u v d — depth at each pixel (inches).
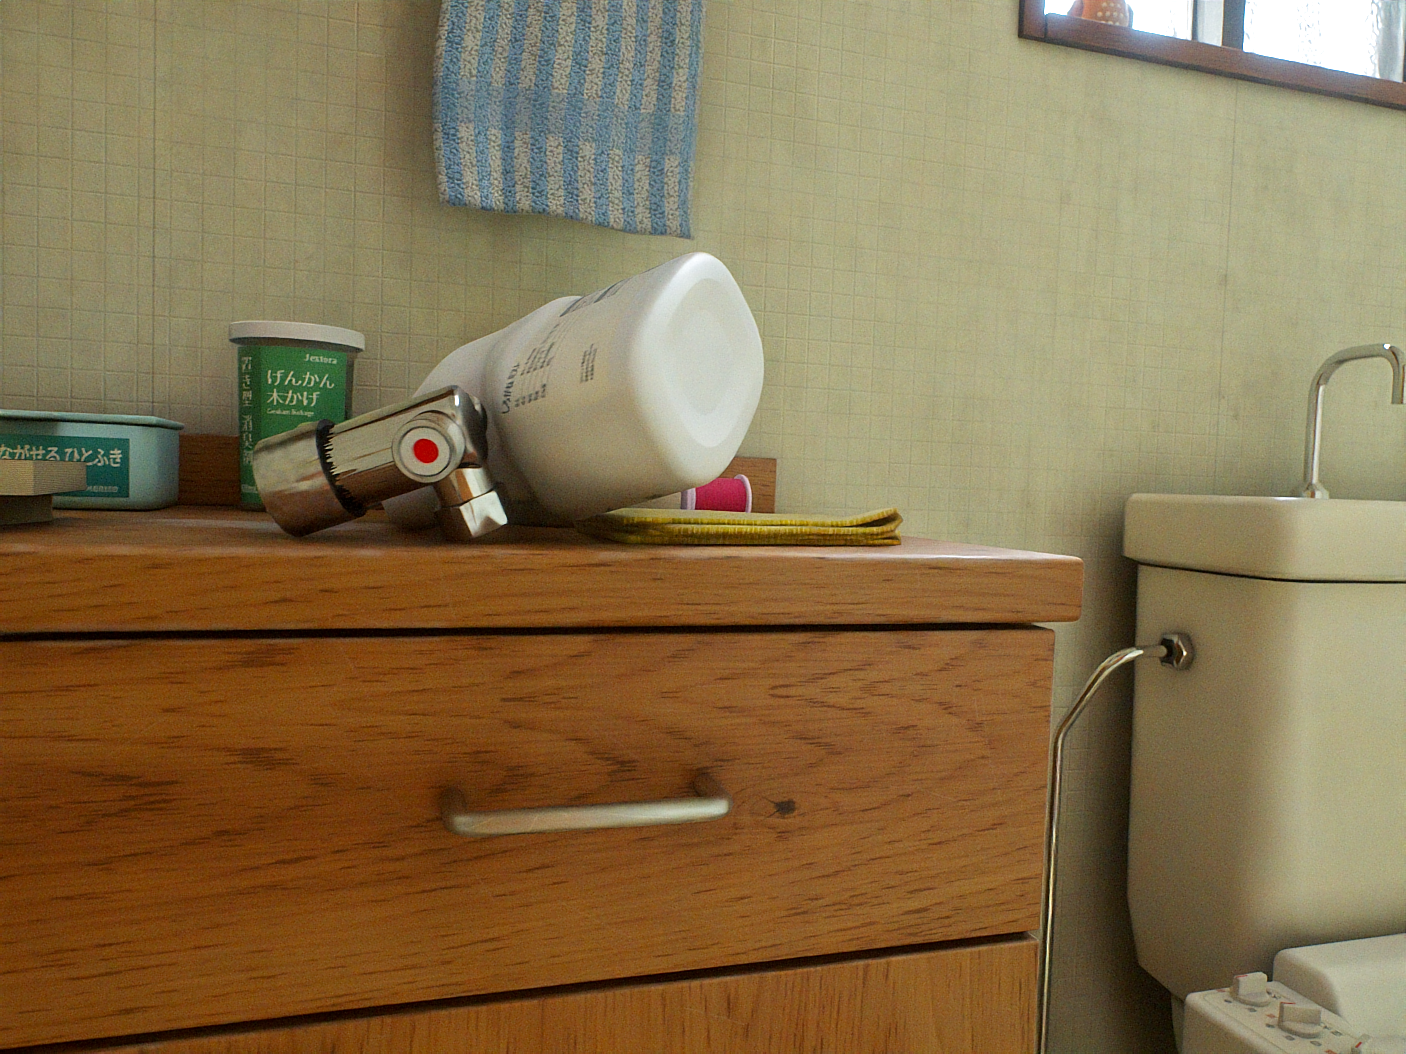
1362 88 39.29
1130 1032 39.12
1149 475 37.91
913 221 34.44
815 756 16.93
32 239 26.84
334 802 14.69
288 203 28.64
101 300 27.40
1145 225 37.23
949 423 35.29
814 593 16.68
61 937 13.74
